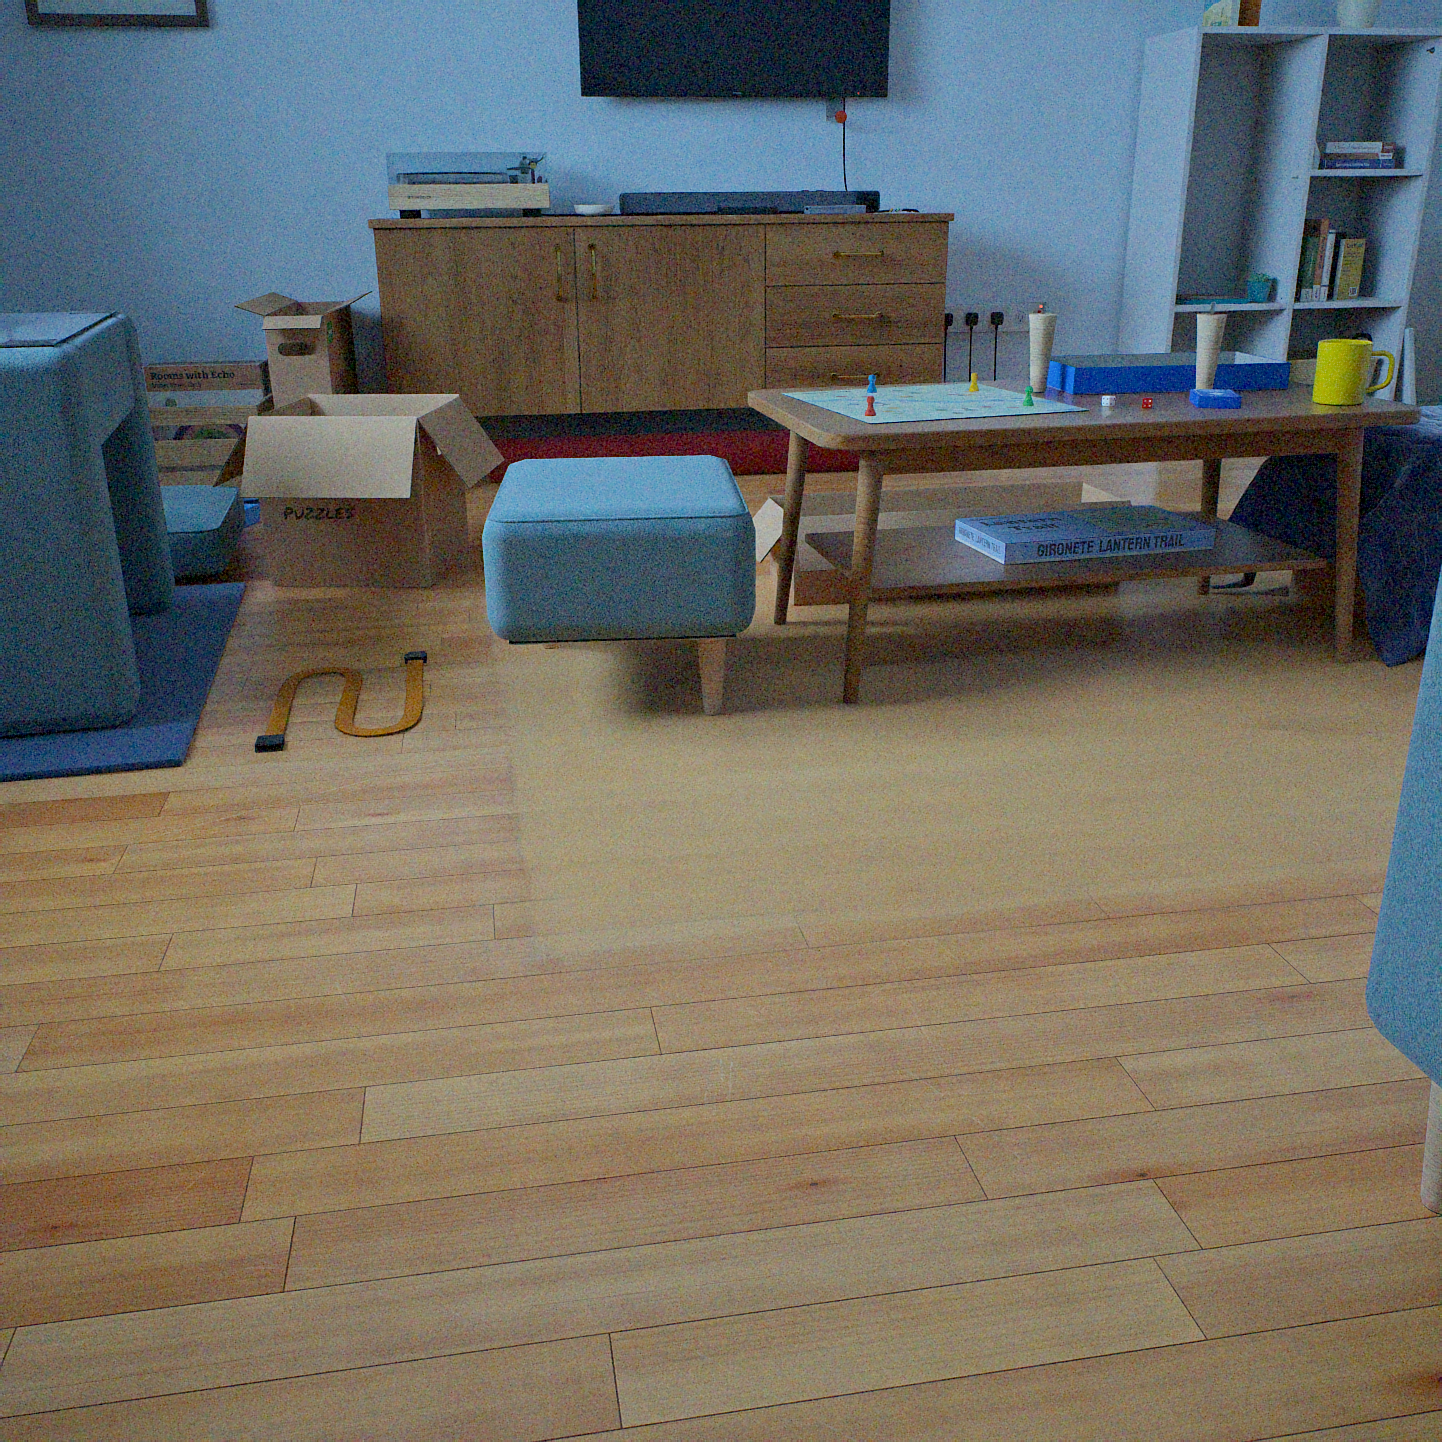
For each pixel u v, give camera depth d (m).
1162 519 2.423
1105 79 4.205
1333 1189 1.095
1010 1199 1.088
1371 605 2.366
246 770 1.939
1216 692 2.207
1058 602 2.714
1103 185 4.315
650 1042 1.298
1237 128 4.299
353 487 2.715
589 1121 1.186
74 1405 0.909
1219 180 4.345
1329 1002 1.351
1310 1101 1.203
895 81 4.103
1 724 2.008
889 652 2.420
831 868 1.633
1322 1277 1.006
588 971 1.420
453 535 3.031
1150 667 2.329
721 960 1.438
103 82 3.752
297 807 1.817
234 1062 1.274
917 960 1.434
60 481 1.919
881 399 2.316
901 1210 1.078
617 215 4.011
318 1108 1.207
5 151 3.768
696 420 4.347
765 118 4.076
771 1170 1.124
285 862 1.664
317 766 1.951
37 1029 1.329
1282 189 4.187
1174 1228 1.056
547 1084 1.237
